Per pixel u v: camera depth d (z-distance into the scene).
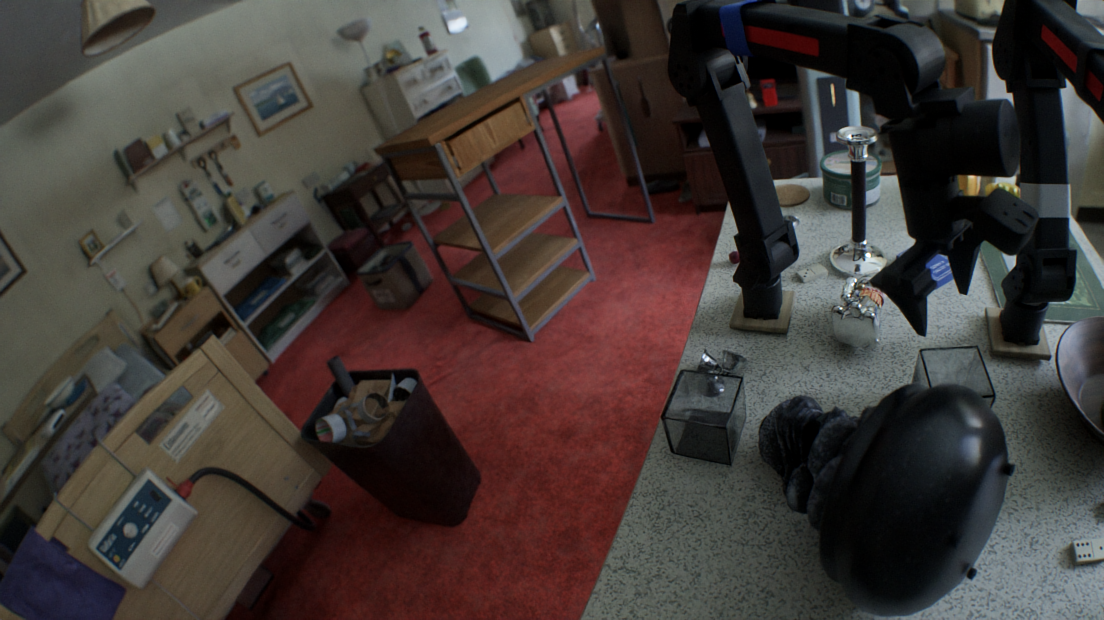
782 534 0.440
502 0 5.397
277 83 3.087
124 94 2.107
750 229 0.582
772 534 0.444
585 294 2.249
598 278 2.317
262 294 2.962
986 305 0.531
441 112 1.950
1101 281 0.446
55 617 0.611
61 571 0.653
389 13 3.938
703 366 0.632
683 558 0.462
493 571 1.299
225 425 1.124
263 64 2.961
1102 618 0.202
